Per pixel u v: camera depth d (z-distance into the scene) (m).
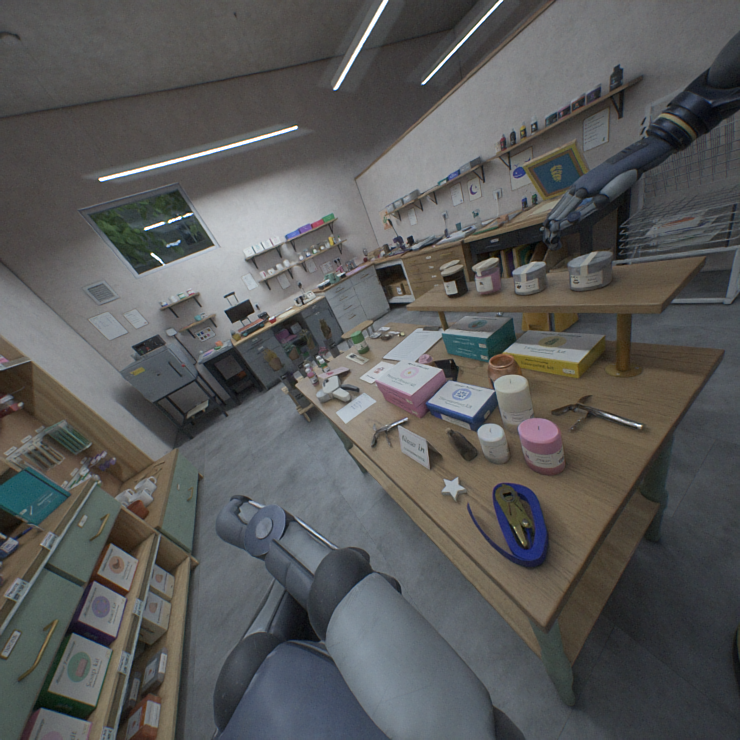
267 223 3.964
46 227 2.957
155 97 3.180
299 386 1.435
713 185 1.887
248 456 2.527
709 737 0.680
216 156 3.537
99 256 3.182
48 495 1.222
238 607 1.387
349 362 1.433
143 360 3.037
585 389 0.680
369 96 4.373
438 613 1.048
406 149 3.466
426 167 3.380
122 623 1.151
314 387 1.345
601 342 0.743
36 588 0.912
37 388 1.897
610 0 1.818
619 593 0.918
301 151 4.019
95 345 3.308
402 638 0.066
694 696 0.730
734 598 0.830
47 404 1.935
